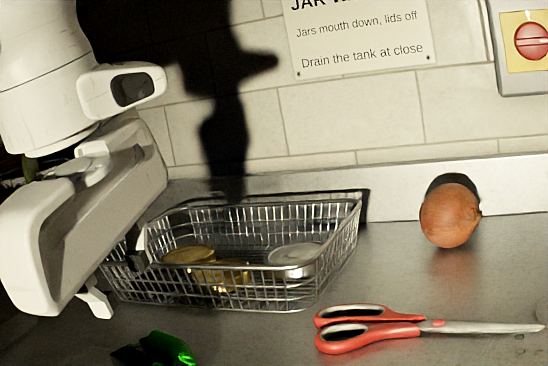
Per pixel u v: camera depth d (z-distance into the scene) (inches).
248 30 30.41
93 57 14.49
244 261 25.23
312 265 23.58
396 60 27.45
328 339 18.49
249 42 30.58
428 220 23.26
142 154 18.15
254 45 30.51
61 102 13.33
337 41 28.44
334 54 28.70
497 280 19.92
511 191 26.07
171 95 33.59
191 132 33.70
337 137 30.00
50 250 13.33
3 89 12.79
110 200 16.09
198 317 21.96
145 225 18.23
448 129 27.39
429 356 16.04
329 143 30.28
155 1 32.31
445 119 27.32
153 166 18.55
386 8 26.90
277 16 29.50
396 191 28.65
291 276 23.64
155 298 24.28
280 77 30.41
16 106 12.96
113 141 16.54
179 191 34.31
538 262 20.45
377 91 28.42
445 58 26.48
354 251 25.75
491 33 22.99
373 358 16.69
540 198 25.49
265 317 21.04
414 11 26.35
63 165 16.33
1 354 20.18
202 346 19.45
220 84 32.02
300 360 17.44
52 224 13.66
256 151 32.23
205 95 32.62
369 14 27.34
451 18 25.78
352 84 28.87
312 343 18.42
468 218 22.73
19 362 19.40
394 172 28.43
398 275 22.52
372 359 16.64
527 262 20.73
